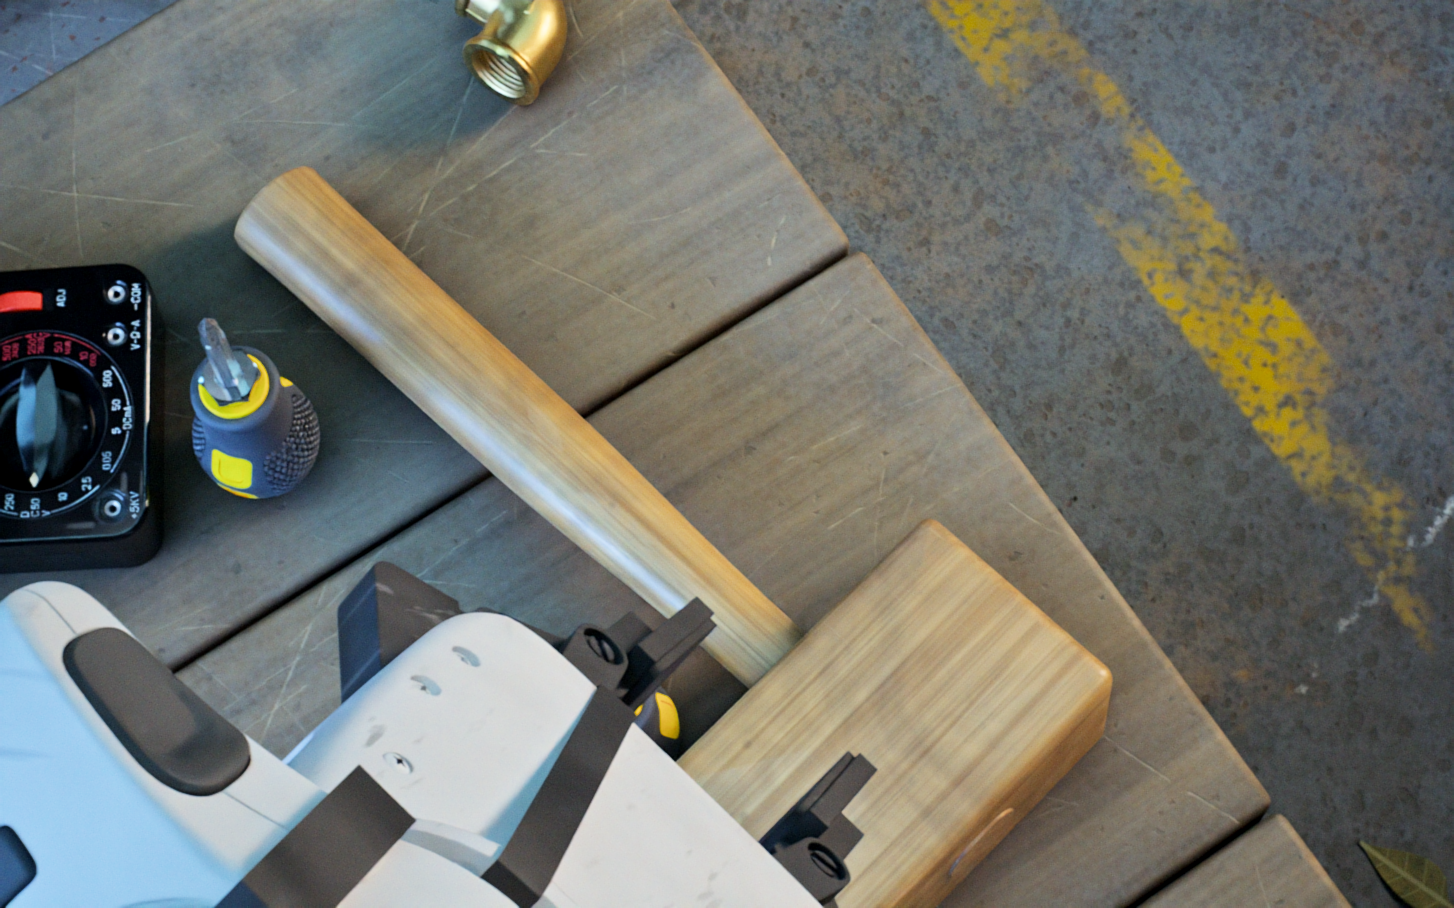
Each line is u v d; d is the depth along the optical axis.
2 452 0.951
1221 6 1.921
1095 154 1.886
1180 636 1.778
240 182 1.007
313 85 1.019
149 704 0.437
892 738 0.878
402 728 0.501
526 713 0.530
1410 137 1.887
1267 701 1.763
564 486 0.933
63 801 0.425
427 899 0.428
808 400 0.977
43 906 0.427
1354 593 1.785
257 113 1.016
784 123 1.897
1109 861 0.923
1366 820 1.737
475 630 0.545
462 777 0.498
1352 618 1.779
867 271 0.992
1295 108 1.896
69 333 0.956
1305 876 0.920
